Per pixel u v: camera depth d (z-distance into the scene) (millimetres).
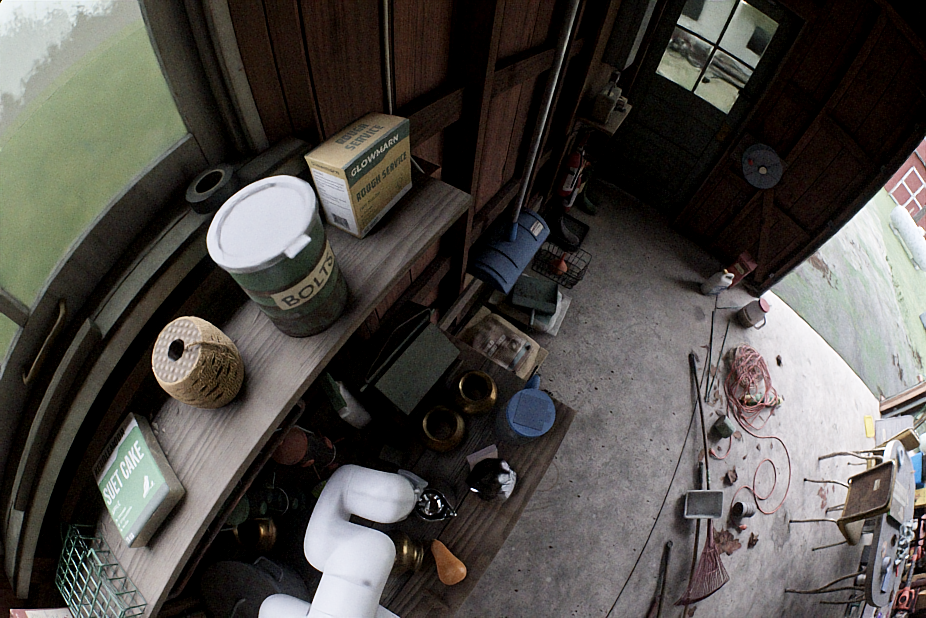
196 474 242
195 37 162
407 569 580
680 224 2454
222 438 267
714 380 1888
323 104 431
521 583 1260
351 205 350
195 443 257
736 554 1329
